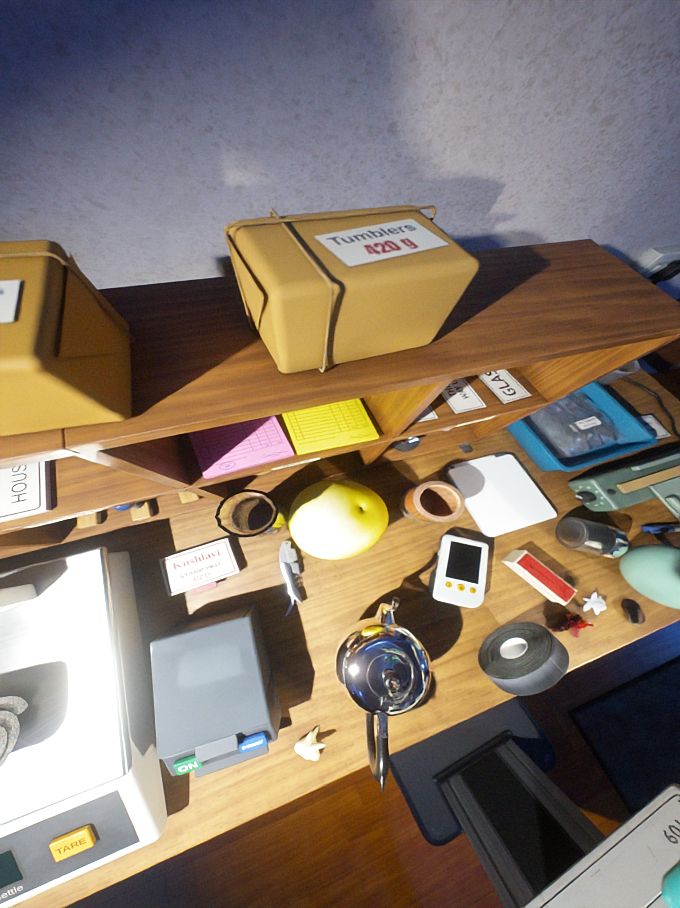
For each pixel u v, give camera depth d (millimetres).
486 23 230
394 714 333
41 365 119
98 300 170
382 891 791
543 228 449
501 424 538
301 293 137
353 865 808
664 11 252
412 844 834
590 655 458
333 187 314
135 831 312
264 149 267
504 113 291
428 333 206
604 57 270
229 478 346
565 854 518
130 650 382
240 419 195
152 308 225
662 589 437
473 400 425
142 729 351
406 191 339
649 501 590
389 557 502
